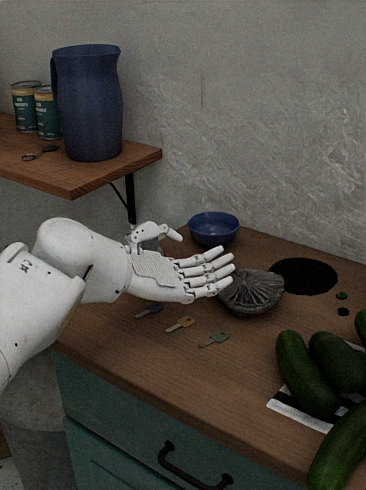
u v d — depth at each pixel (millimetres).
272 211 1056
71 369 839
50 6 1193
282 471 614
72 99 1029
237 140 1040
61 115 1062
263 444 628
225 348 782
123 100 1174
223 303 877
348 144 906
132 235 766
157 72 1089
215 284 779
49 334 572
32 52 1290
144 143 1188
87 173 1045
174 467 718
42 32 1242
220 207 1131
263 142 1007
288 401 686
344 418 604
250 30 930
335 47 851
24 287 566
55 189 1002
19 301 550
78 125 1050
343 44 841
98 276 678
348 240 980
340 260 982
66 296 586
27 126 1273
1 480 1580
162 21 1031
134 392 733
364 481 576
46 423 1119
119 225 1346
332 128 912
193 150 1114
